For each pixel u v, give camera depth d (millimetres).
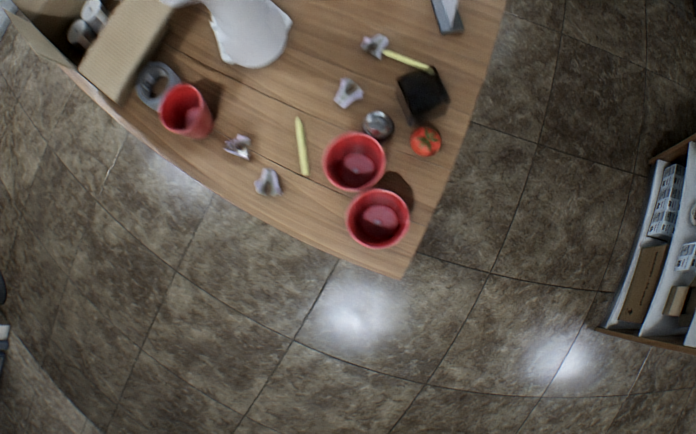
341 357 1111
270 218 685
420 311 1219
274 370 1065
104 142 1667
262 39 814
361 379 1038
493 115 1654
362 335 1172
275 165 744
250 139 775
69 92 1835
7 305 956
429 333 1154
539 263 1264
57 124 1720
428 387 986
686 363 640
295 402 957
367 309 1242
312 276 1334
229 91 834
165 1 564
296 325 1204
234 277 1326
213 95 831
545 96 1673
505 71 1759
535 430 707
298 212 691
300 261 1372
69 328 1009
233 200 705
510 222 1390
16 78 1912
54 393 669
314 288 1303
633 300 912
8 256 1177
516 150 1557
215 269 1343
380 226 661
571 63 1747
